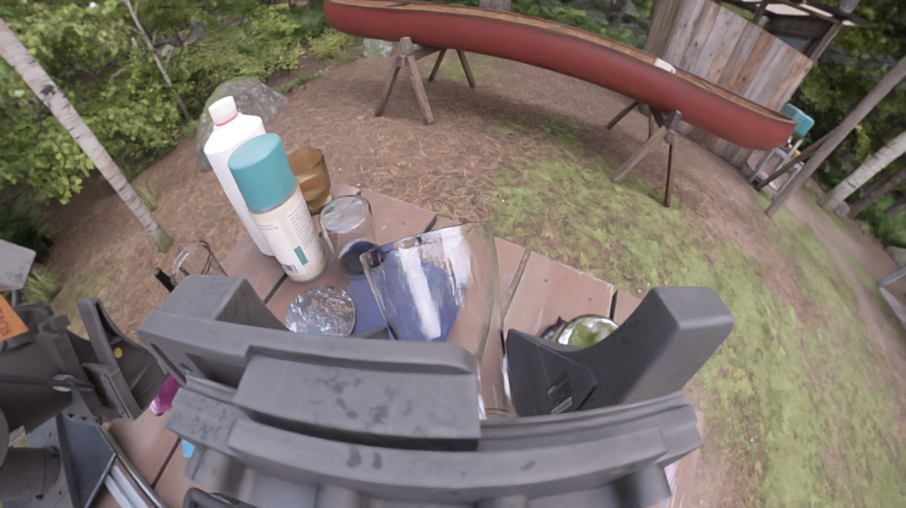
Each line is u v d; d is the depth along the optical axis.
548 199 1.635
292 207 0.275
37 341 0.064
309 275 0.356
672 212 1.727
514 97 2.530
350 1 1.797
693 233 1.628
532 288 0.388
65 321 0.077
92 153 0.598
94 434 0.151
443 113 2.182
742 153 2.443
